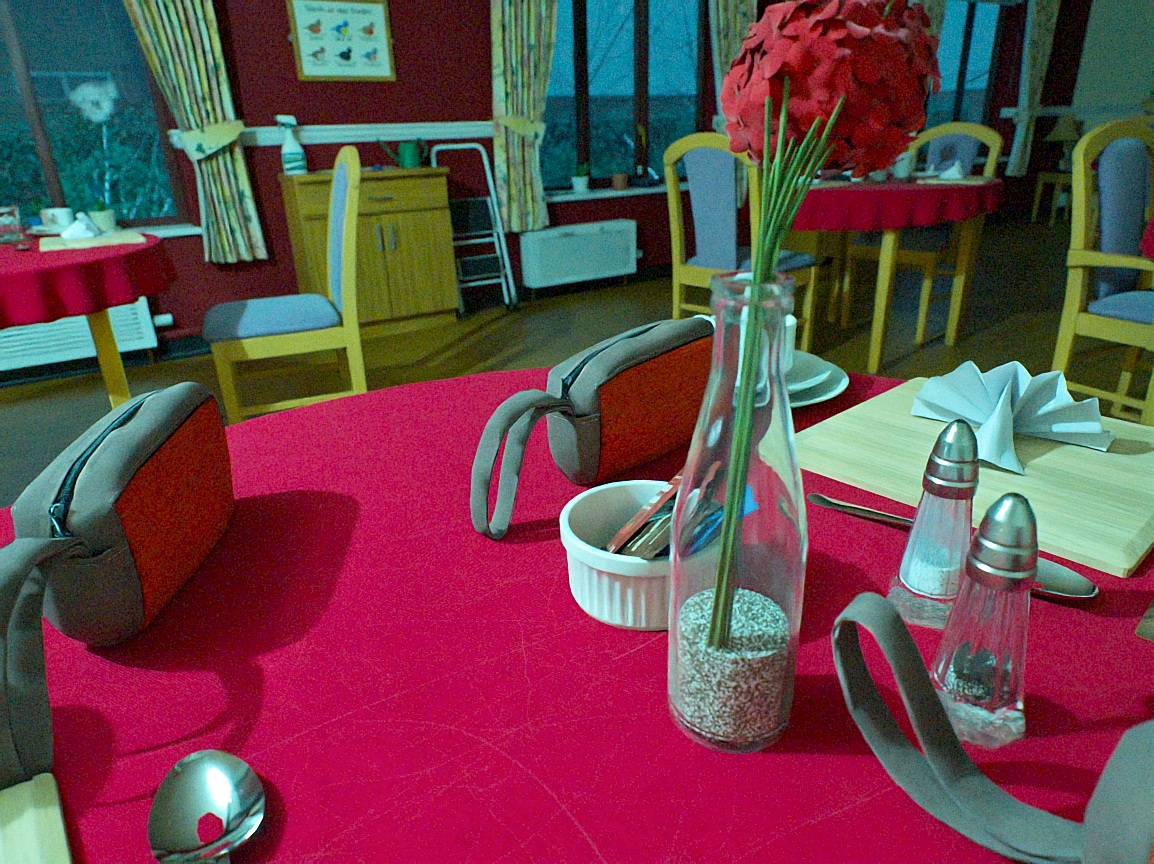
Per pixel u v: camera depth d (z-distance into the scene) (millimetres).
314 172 3813
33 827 282
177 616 425
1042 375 546
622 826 288
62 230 2281
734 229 2959
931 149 3770
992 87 7177
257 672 378
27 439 2789
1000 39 7023
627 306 4546
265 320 2369
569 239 4674
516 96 4217
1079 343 3506
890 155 301
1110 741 319
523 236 4595
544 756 321
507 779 311
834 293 3962
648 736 330
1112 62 7209
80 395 3263
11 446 2728
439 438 662
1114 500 491
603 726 336
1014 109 7078
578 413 528
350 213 2328
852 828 284
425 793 305
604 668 373
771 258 274
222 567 473
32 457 2624
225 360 2326
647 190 5012
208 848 284
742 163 5318
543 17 4142
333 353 3768
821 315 4176
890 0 291
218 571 469
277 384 3318
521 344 3811
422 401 755
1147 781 202
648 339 571
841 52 284
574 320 4255
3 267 1714
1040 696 345
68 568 361
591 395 523
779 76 299
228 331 2316
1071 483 516
